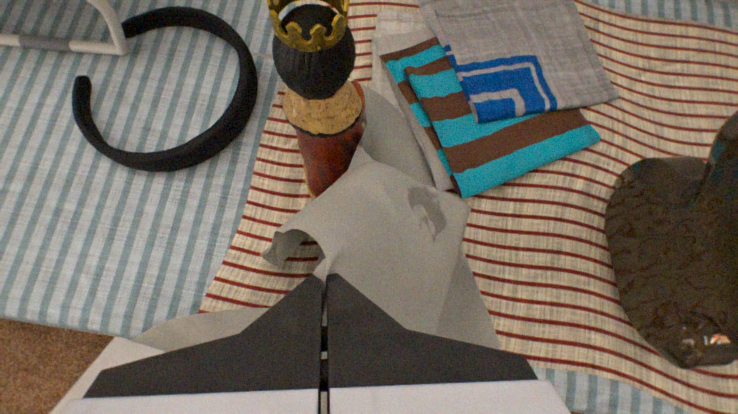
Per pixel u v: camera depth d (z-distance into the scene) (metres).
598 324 0.275
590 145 0.305
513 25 0.323
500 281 0.281
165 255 0.281
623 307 0.266
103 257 0.280
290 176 0.297
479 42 0.313
